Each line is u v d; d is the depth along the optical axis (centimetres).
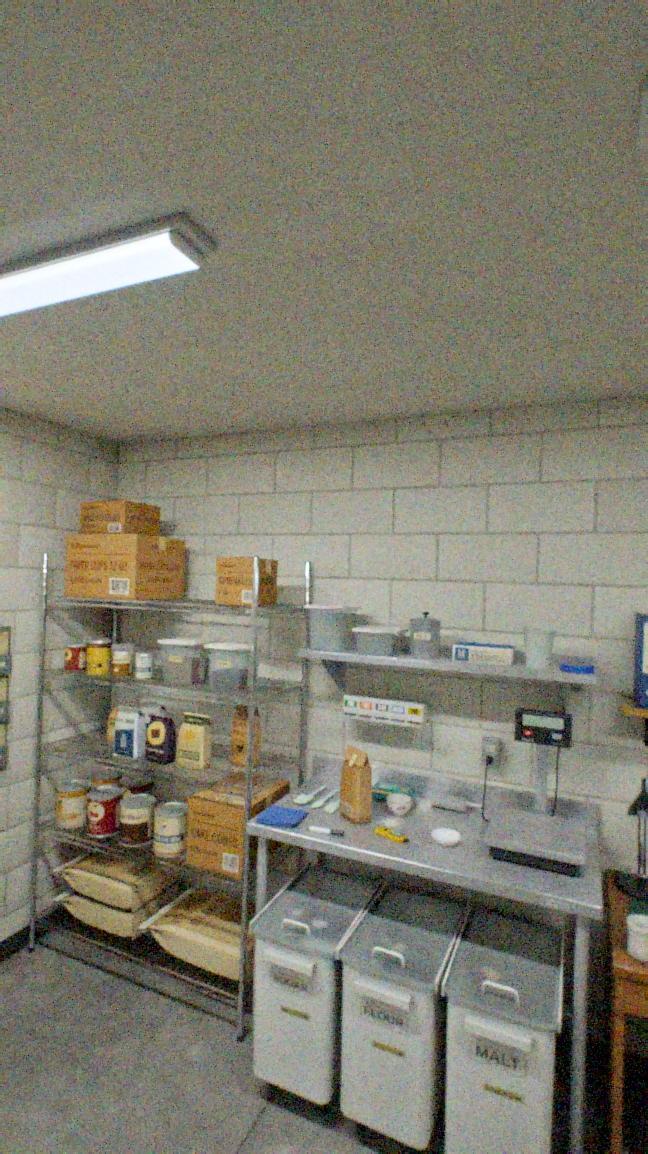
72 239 127.5
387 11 74.4
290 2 73.7
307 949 189.4
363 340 175.4
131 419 272.5
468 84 84.9
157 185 109.0
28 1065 211.2
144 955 274.7
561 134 93.6
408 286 142.8
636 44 77.8
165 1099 199.3
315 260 132.6
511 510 235.6
